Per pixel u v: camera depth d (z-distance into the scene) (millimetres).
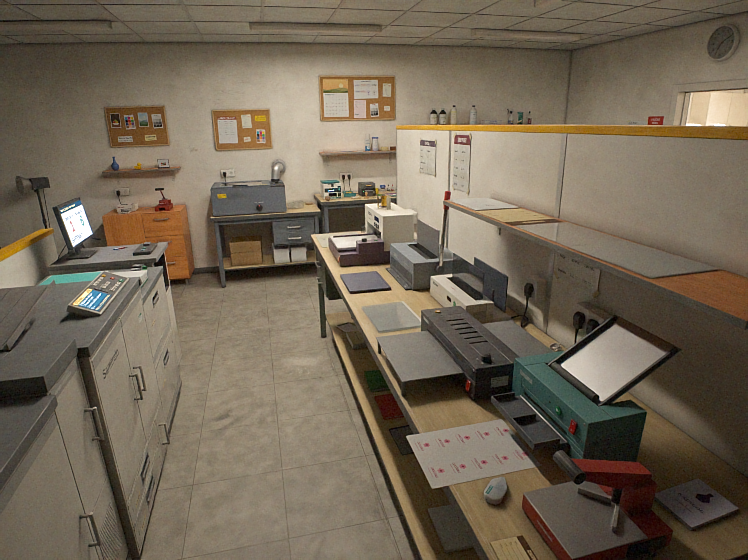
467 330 1686
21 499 1085
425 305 2245
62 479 1307
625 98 5254
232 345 3856
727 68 4046
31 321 1775
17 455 1081
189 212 5546
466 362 1485
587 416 1107
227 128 5353
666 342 1202
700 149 1163
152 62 4977
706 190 1159
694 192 1193
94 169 5159
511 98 6058
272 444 2642
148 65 4977
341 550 1963
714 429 1194
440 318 1794
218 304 4757
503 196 2160
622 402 1158
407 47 5559
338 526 2085
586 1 3584
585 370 1281
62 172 5089
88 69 4852
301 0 3477
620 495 963
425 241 2635
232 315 4472
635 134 1362
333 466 2462
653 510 1026
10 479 1048
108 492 1695
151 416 2286
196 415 2918
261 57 5220
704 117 6554
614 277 1510
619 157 1438
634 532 913
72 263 2817
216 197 4953
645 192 1352
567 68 6112
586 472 898
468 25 4487
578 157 1626
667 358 1157
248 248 5308
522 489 1103
